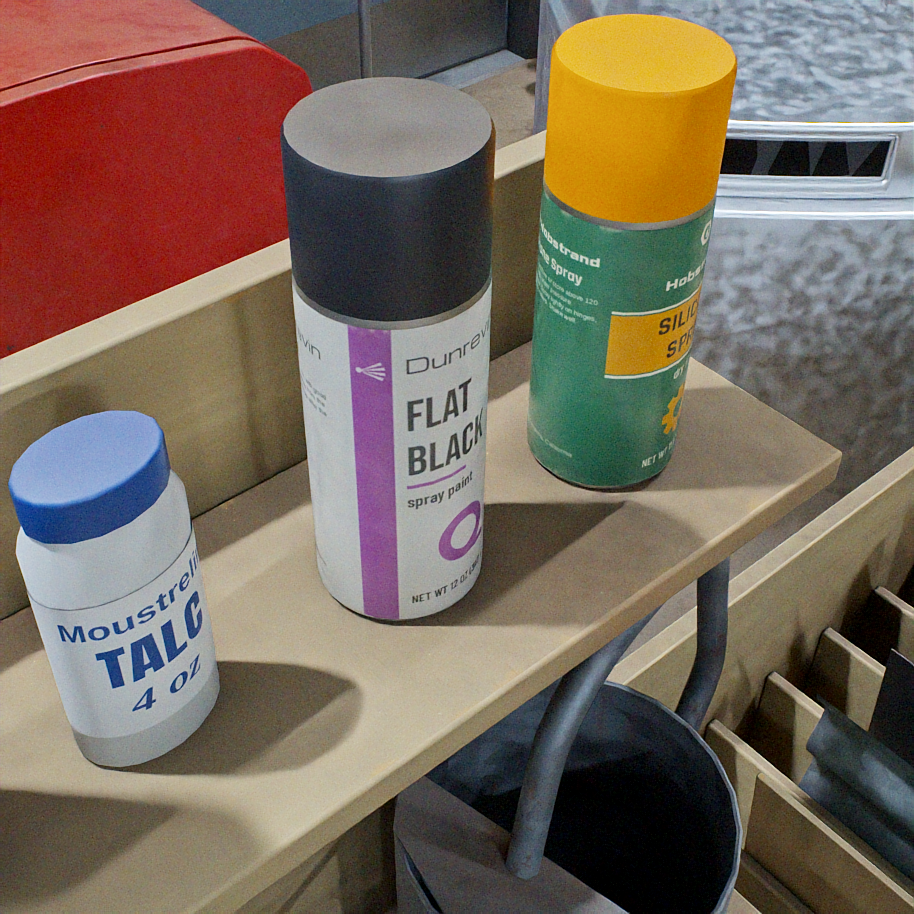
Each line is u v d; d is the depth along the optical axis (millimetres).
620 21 466
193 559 413
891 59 1485
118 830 424
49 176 1715
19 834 422
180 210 1889
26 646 481
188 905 404
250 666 476
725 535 531
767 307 1485
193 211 1906
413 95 398
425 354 406
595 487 547
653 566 516
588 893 621
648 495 547
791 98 1408
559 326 502
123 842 421
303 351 425
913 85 1436
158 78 1748
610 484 545
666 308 487
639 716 725
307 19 3193
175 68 1757
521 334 623
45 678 470
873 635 1259
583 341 498
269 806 431
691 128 437
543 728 581
